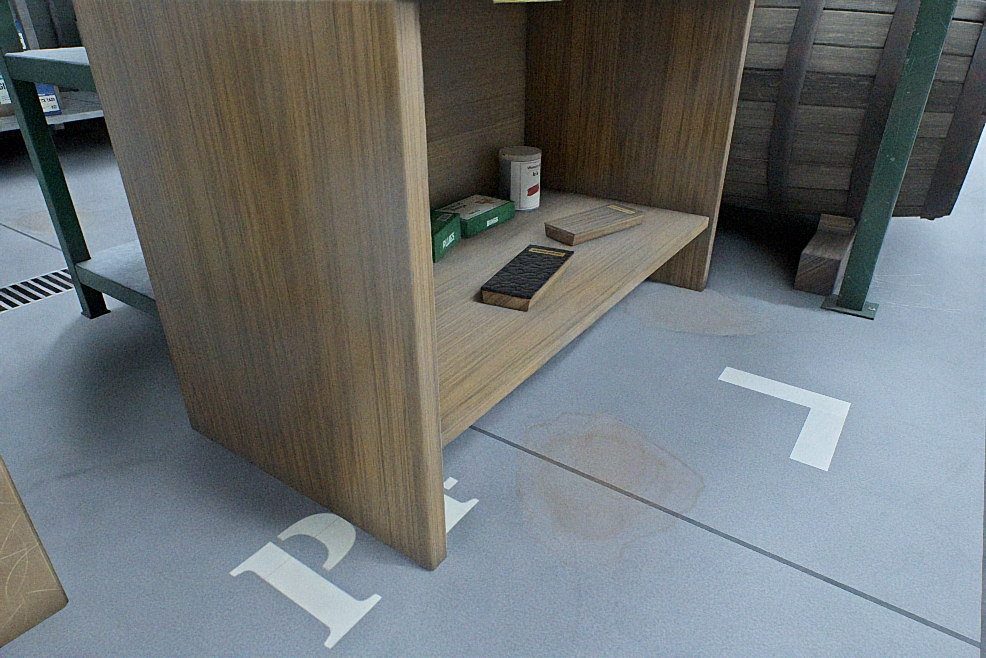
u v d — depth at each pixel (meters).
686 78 1.249
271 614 0.688
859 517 0.811
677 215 1.340
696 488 0.859
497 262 1.114
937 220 1.836
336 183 0.568
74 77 0.962
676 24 1.221
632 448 0.934
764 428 0.975
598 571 0.737
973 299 1.374
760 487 0.860
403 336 0.598
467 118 1.314
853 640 0.659
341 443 0.738
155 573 0.736
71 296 1.398
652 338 1.225
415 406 0.629
